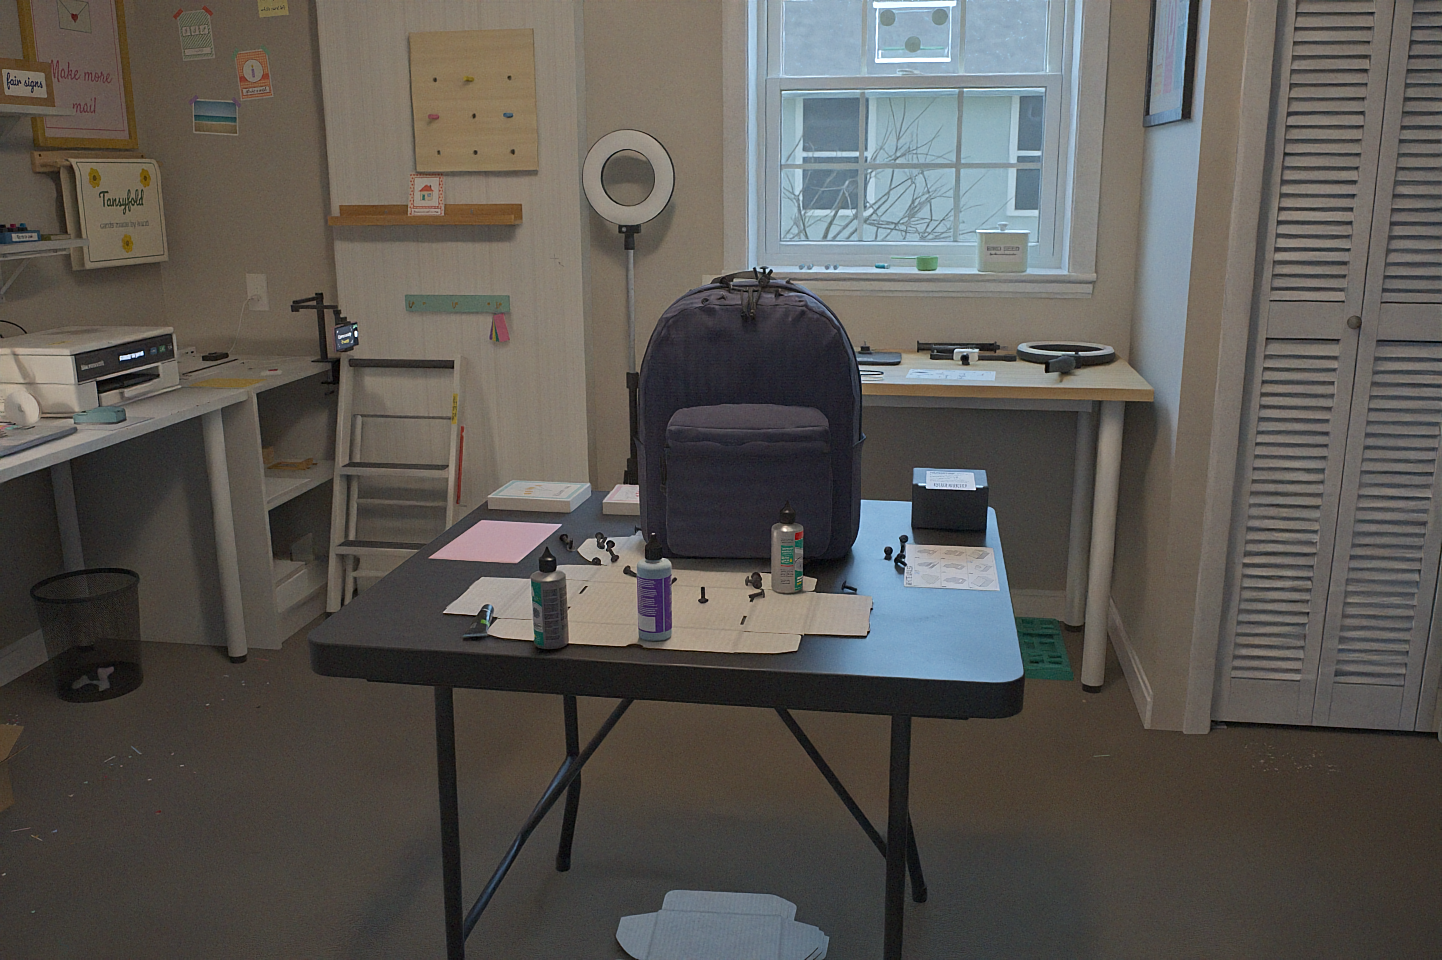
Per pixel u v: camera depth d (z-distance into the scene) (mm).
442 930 2167
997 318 3477
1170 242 2891
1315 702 2877
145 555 3462
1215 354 2697
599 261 3625
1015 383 2959
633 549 1864
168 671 3313
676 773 2739
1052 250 3589
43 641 3369
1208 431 2741
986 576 1735
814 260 3701
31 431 2660
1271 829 2475
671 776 2725
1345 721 2877
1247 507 2793
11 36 3172
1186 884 2287
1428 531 2739
